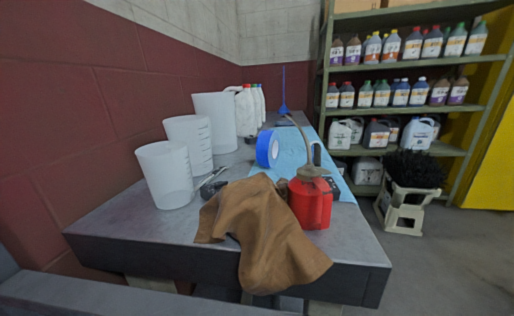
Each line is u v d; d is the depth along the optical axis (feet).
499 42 4.399
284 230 1.047
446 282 3.488
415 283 3.503
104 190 1.615
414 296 3.296
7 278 0.949
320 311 1.372
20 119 1.102
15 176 1.084
